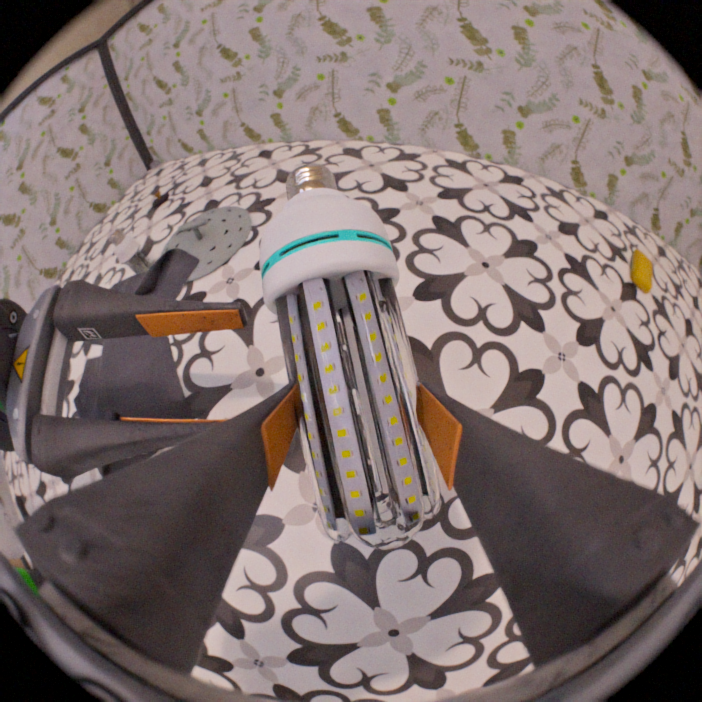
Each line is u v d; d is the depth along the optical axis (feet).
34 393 0.253
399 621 0.613
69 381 1.142
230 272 1.311
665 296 1.022
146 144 2.122
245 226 1.433
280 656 0.548
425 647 0.544
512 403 0.908
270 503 0.836
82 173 1.555
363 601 0.662
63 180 1.355
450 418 0.257
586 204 1.413
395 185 1.517
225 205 1.617
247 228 1.424
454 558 0.701
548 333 1.010
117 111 1.512
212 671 0.465
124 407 1.027
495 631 0.530
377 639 0.582
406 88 1.361
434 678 0.454
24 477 0.837
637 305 1.019
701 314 0.913
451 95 1.305
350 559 0.736
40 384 0.273
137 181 2.320
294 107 1.686
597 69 0.536
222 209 1.557
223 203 1.635
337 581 0.702
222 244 1.383
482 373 0.970
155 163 2.321
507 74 0.987
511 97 1.133
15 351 0.244
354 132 1.808
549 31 0.494
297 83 1.476
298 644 0.580
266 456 0.240
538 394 0.908
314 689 0.457
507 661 0.432
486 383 0.952
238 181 1.757
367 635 0.594
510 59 0.870
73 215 1.684
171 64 1.197
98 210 1.987
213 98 1.626
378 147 1.789
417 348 1.038
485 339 1.028
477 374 0.970
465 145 1.622
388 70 1.262
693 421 0.662
